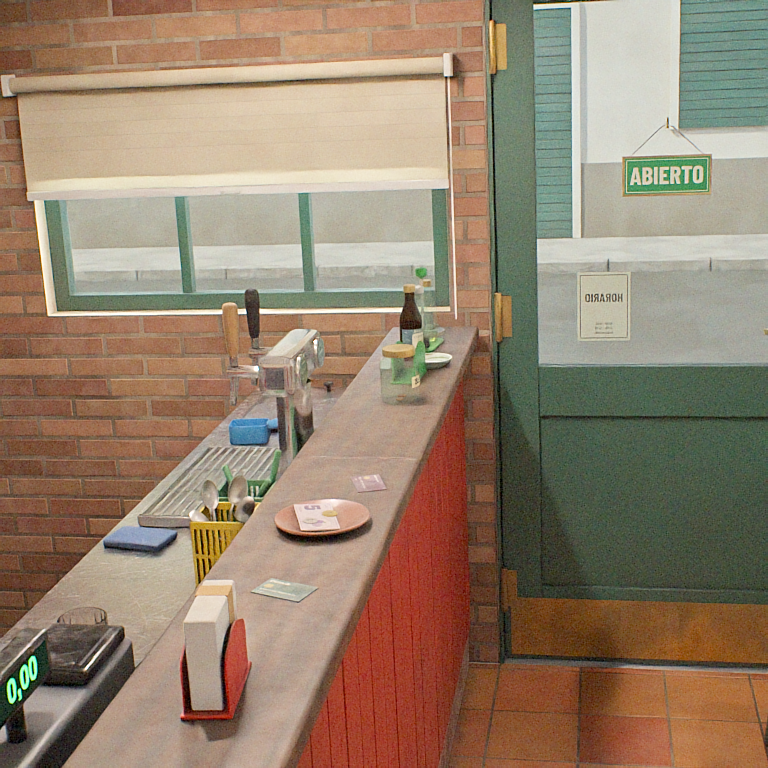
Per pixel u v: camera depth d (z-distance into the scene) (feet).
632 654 12.265
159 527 8.467
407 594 8.332
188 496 8.796
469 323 11.632
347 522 6.693
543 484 12.003
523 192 11.258
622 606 12.150
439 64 10.858
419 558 8.862
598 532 12.035
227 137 11.493
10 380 12.609
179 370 12.258
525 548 12.168
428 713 9.320
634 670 12.230
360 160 11.331
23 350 12.495
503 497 12.068
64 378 12.507
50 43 11.613
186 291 12.256
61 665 5.121
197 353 12.182
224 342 12.098
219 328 12.077
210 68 11.272
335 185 11.404
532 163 11.176
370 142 11.272
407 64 10.908
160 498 8.926
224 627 4.850
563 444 11.862
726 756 10.676
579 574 12.184
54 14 11.530
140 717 4.820
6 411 12.710
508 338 11.641
